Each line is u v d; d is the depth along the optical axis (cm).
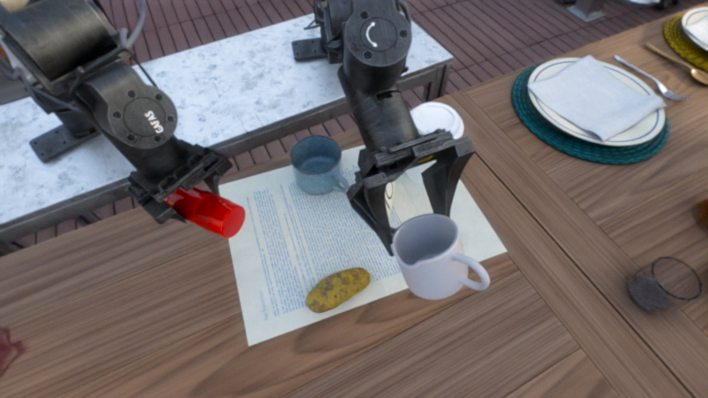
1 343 51.6
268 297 55.6
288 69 83.7
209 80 81.5
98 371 49.7
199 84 80.8
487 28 229.9
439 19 235.7
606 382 48.9
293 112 75.6
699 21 94.2
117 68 31.3
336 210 64.4
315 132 178.8
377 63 30.5
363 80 33.4
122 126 31.8
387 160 34.1
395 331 52.8
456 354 51.0
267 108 76.3
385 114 36.6
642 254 59.5
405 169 38.0
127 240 61.1
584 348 51.3
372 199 35.0
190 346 51.6
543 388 48.5
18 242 68.1
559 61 83.8
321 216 63.7
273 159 71.1
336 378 49.3
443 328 53.0
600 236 61.4
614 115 74.9
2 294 55.8
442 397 48.0
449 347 51.5
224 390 48.4
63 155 69.2
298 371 49.8
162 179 41.1
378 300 55.3
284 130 77.4
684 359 50.4
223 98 78.1
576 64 83.0
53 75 33.3
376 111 36.8
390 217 63.6
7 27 30.3
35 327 53.0
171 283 56.9
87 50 34.1
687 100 80.7
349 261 58.9
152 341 52.0
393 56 30.7
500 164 70.3
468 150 34.9
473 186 67.4
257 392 48.3
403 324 53.3
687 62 88.6
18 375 49.4
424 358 50.7
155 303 55.1
